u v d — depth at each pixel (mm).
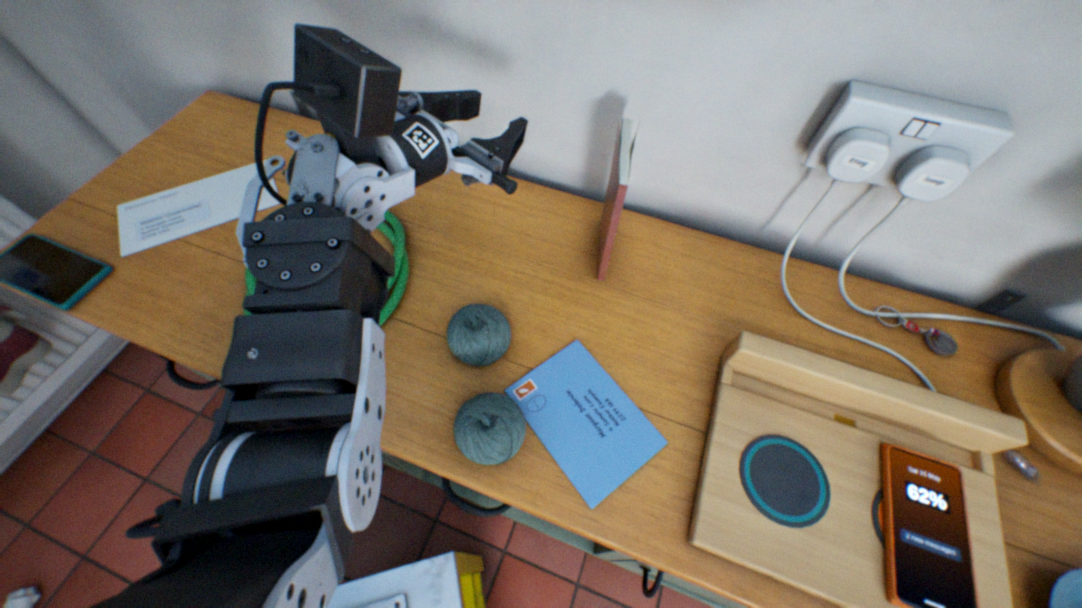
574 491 465
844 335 563
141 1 722
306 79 265
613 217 495
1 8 882
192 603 151
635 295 593
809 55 439
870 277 635
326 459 230
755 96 490
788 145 521
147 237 629
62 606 1059
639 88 532
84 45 881
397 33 593
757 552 420
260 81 775
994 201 488
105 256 614
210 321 563
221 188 681
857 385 465
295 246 268
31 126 1060
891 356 551
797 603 416
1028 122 418
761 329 568
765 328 569
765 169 557
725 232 666
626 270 613
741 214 628
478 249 629
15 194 1072
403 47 608
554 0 485
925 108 419
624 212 669
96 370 1358
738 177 581
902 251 581
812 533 429
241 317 257
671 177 620
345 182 307
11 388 987
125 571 1098
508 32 535
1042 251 513
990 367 545
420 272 607
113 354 1388
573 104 583
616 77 531
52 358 1140
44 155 1099
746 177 577
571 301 586
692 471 477
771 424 484
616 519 451
